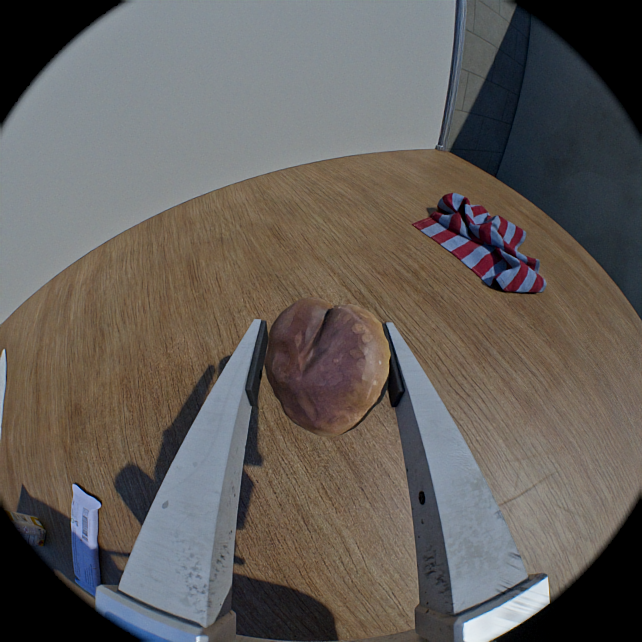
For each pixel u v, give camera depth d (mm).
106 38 116
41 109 132
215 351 275
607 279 342
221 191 510
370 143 607
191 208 475
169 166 416
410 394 68
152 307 316
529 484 163
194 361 267
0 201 172
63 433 195
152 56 210
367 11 267
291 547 156
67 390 233
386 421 226
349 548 155
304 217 423
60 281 378
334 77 411
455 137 826
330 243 378
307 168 560
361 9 260
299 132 502
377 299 312
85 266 396
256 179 534
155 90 272
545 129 674
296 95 421
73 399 227
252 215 435
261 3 203
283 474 199
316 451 212
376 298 313
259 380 82
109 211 400
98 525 136
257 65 328
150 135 340
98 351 273
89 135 255
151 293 333
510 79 587
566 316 285
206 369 262
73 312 319
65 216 330
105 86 201
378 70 422
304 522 172
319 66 376
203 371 260
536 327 277
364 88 458
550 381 228
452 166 609
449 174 565
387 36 338
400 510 173
